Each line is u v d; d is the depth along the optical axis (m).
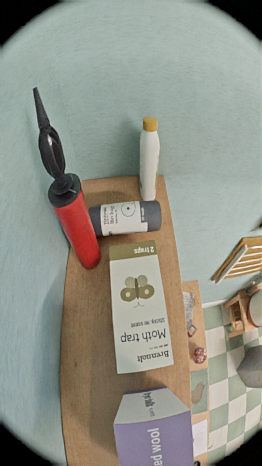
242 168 0.440
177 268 0.337
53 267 0.282
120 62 0.248
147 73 0.268
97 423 0.195
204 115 0.332
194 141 0.389
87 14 0.155
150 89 0.295
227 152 0.404
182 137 0.383
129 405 0.155
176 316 0.292
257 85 0.235
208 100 0.302
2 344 0.119
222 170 0.453
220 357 1.553
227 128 0.349
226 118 0.328
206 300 1.647
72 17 0.153
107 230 0.343
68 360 0.252
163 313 0.254
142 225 0.343
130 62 0.249
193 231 0.688
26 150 0.188
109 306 0.304
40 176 0.236
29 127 0.186
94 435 0.181
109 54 0.232
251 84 0.240
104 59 0.240
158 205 0.343
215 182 0.491
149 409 0.133
